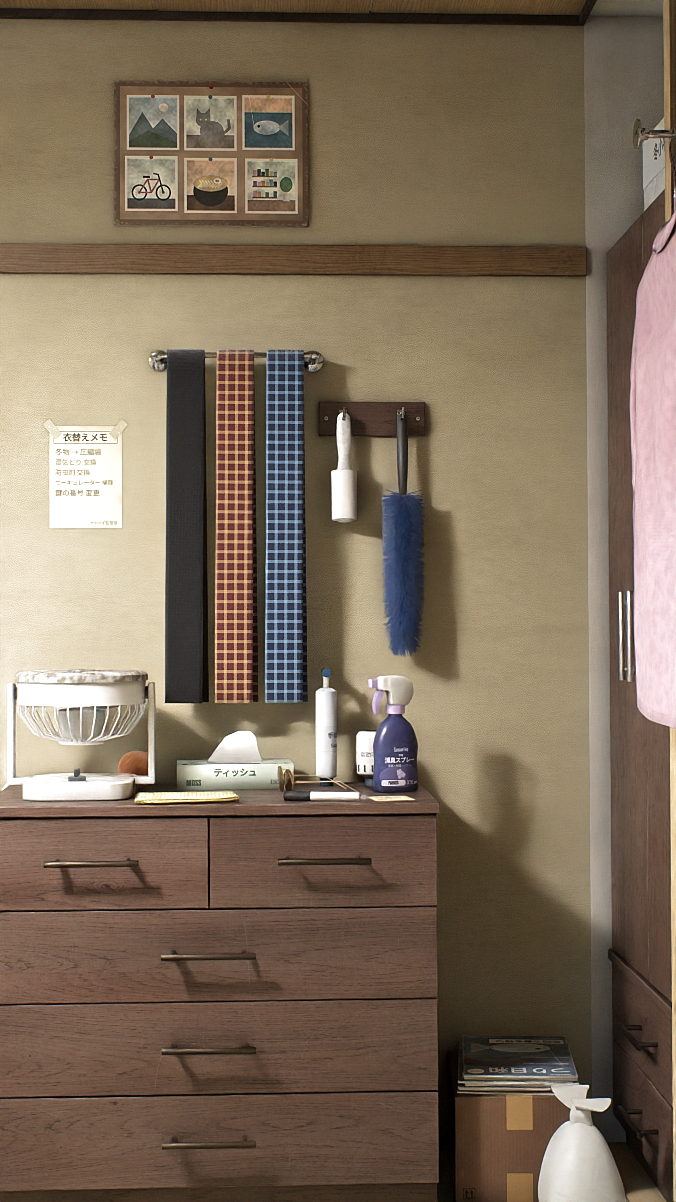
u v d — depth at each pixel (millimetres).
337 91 3403
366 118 3404
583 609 3404
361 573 3385
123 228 3377
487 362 3405
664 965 2932
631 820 3193
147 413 3372
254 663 3317
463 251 3396
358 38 3407
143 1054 2942
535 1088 3024
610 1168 2823
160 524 3368
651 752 3025
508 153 3416
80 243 3372
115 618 3360
